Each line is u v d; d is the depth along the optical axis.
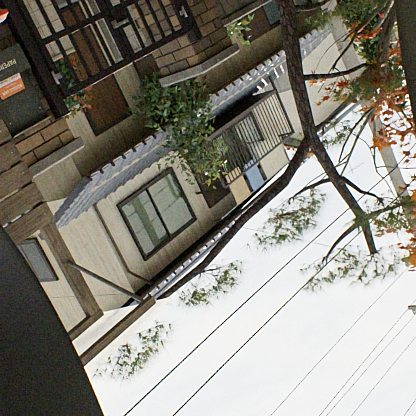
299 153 5.037
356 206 5.340
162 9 4.541
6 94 3.778
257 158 17.286
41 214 3.757
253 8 5.366
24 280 0.077
